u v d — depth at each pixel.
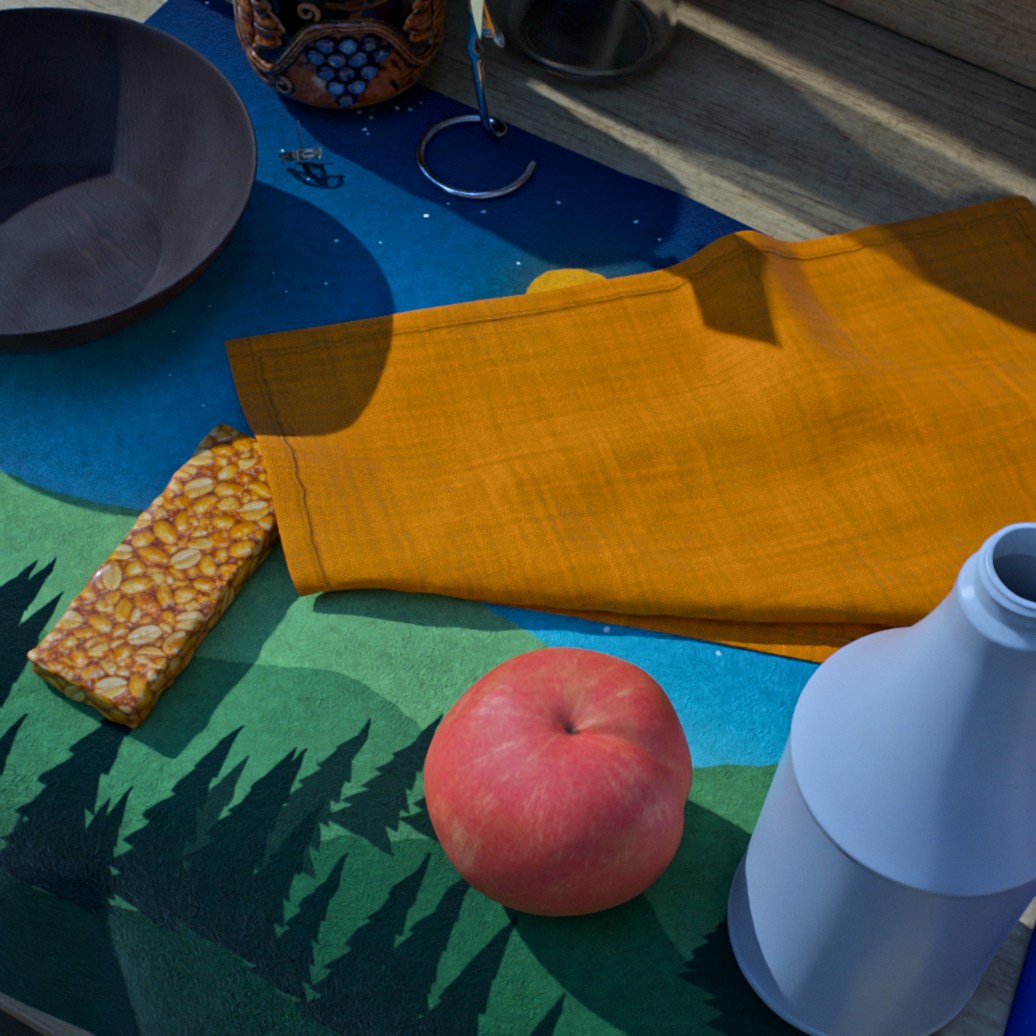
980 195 0.839
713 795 0.657
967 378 0.762
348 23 0.783
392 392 0.746
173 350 0.755
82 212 0.792
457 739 0.591
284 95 0.827
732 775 0.662
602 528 0.704
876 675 0.509
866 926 0.536
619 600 0.687
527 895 0.586
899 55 0.889
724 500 0.724
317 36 0.786
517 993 0.612
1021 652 0.460
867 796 0.508
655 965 0.619
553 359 0.762
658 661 0.686
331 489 0.704
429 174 0.813
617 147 0.841
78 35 0.795
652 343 0.771
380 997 0.619
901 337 0.778
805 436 0.736
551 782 0.573
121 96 0.800
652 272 0.791
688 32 0.888
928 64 0.886
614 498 0.715
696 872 0.640
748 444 0.736
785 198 0.830
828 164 0.844
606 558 0.693
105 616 0.666
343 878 0.629
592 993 0.612
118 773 0.648
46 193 0.797
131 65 0.795
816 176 0.839
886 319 0.785
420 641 0.684
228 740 0.655
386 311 0.772
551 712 0.587
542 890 0.581
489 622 0.692
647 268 0.794
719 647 0.692
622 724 0.586
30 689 0.664
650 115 0.855
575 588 0.686
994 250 0.818
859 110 0.865
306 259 0.786
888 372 0.758
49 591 0.687
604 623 0.694
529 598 0.688
